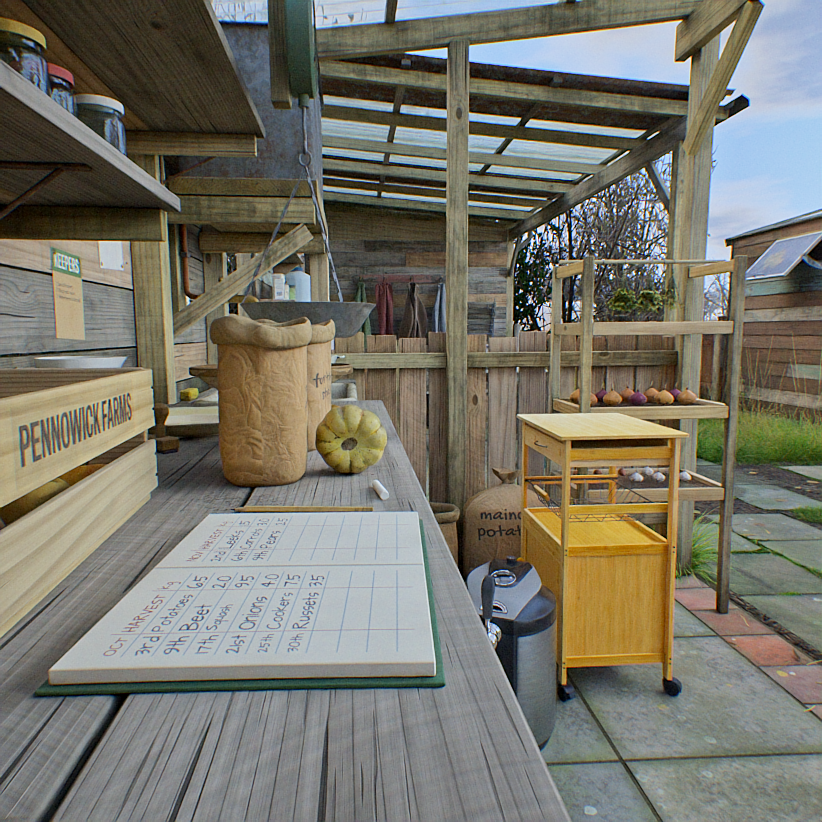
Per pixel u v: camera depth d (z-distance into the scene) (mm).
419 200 6493
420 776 278
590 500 2322
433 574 504
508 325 7238
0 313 1046
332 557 509
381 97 3797
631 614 1866
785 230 6549
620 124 3934
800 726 1745
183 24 1052
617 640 1871
